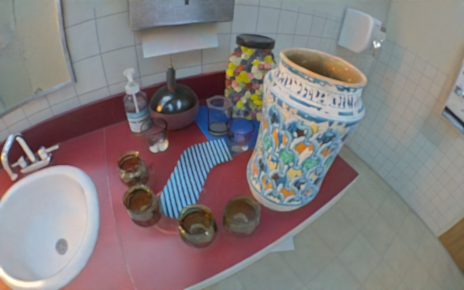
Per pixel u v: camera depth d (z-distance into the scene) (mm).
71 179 389
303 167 290
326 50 929
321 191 440
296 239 1129
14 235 248
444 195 943
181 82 612
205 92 691
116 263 266
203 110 649
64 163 413
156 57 531
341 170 497
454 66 680
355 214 1271
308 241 1117
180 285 261
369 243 1074
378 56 793
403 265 880
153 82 578
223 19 462
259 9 594
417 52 939
